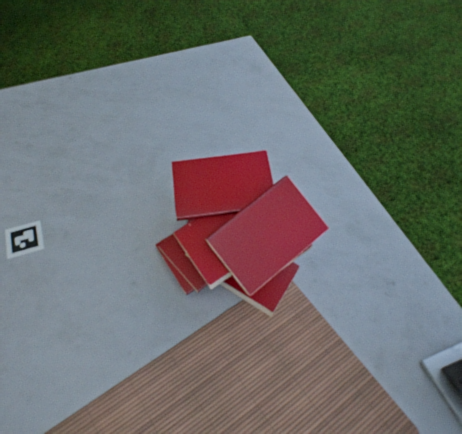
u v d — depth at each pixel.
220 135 0.991
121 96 1.069
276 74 1.135
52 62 2.587
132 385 0.654
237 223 0.643
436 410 0.643
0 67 2.547
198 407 0.637
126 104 1.051
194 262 0.657
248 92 1.088
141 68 1.140
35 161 0.932
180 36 2.782
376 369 0.678
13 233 0.818
